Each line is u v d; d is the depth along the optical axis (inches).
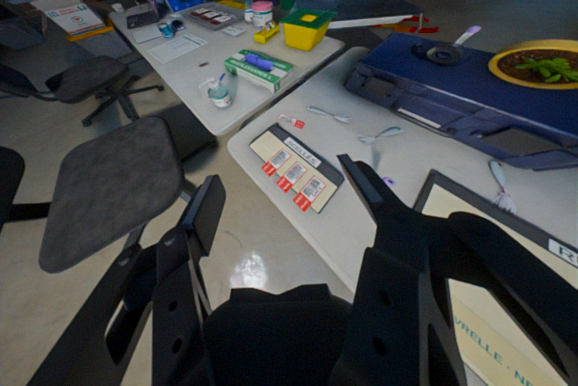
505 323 8.84
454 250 2.11
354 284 10.75
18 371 22.67
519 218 12.16
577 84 12.30
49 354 2.02
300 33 28.36
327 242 12.25
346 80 22.09
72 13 65.84
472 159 15.26
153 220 33.63
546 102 12.87
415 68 17.10
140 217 21.25
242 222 31.98
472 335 8.66
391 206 2.65
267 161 16.28
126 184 24.35
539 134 11.98
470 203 12.52
